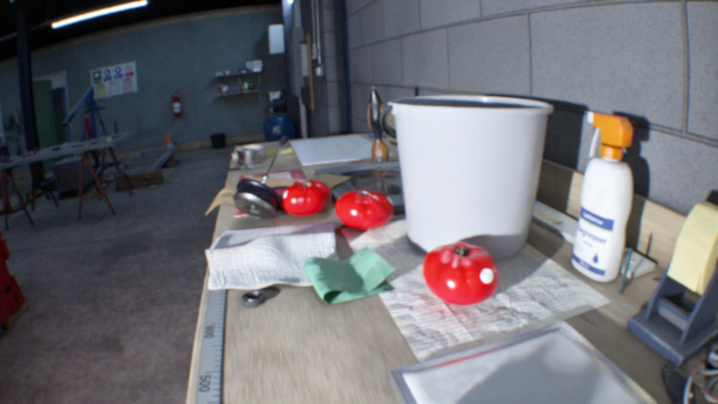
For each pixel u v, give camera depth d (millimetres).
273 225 839
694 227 338
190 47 6863
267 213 842
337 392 381
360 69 2368
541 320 464
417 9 1440
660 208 536
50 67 6165
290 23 5535
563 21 718
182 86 7059
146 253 2913
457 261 500
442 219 614
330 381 397
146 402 1425
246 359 433
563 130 797
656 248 550
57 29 7451
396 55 1746
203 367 414
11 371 1435
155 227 3463
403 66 1685
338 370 414
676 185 513
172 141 7322
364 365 420
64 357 1633
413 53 1555
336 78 3500
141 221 3639
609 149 494
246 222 863
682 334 335
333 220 850
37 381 1416
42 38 7756
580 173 744
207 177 5186
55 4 6351
